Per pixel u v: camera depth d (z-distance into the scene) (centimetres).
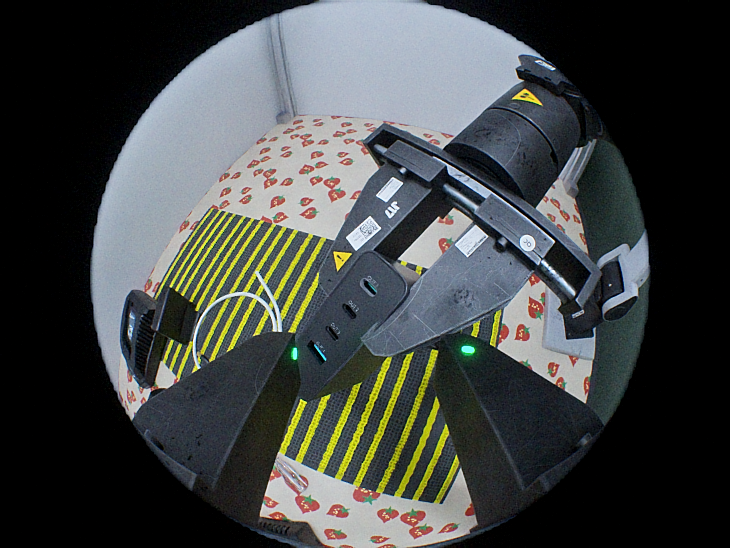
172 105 29.1
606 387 41.8
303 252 43.7
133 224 34.0
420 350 35.1
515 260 8.8
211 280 41.6
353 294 11.3
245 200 51.9
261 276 41.7
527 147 8.4
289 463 27.1
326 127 66.5
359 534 20.2
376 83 55.9
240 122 55.2
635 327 35.0
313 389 11.7
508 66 35.3
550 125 8.0
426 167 10.8
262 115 62.1
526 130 8.3
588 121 8.2
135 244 36.3
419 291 10.2
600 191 70.1
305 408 31.3
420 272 41.2
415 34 37.3
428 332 9.6
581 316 29.7
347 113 68.7
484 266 9.3
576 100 7.3
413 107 59.8
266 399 5.8
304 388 12.0
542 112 8.0
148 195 36.1
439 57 42.2
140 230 36.9
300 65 54.2
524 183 8.7
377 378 33.4
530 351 33.9
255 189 53.5
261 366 6.7
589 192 81.8
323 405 31.6
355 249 11.9
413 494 24.3
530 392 5.3
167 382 31.6
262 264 42.8
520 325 36.2
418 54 43.4
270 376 6.3
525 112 8.3
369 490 25.2
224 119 48.9
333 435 29.4
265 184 54.1
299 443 28.6
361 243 11.9
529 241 8.1
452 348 8.1
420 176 10.8
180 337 33.3
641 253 14.9
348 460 27.5
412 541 18.5
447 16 26.8
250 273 42.0
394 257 13.3
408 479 25.7
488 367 6.8
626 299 18.3
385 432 29.5
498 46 30.4
